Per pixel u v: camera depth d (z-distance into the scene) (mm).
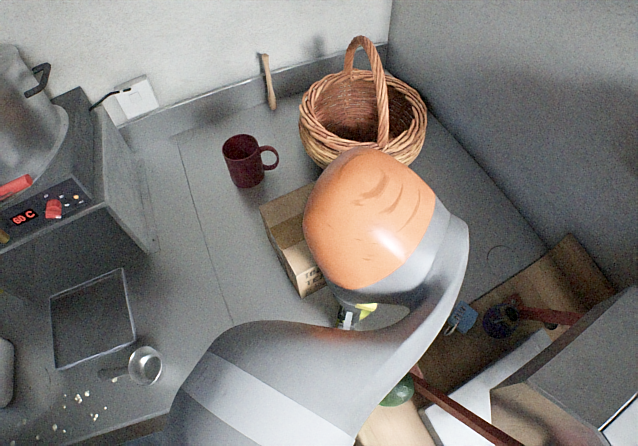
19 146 427
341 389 204
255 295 641
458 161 806
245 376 198
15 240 489
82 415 507
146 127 832
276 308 626
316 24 831
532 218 699
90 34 597
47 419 497
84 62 636
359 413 212
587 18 408
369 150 300
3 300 631
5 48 421
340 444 197
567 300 598
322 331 234
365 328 599
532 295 611
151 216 743
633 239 464
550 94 537
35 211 475
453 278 271
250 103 927
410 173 297
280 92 941
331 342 223
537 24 496
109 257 692
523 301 606
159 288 651
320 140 677
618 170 457
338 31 875
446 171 790
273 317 616
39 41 550
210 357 222
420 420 505
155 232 720
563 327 569
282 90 939
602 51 409
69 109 561
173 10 648
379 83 578
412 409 516
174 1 633
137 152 865
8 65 386
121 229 731
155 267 677
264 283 654
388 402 467
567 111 516
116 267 678
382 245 269
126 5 590
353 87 846
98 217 752
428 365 556
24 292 608
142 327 606
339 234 273
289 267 566
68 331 593
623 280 503
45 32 544
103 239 718
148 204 762
